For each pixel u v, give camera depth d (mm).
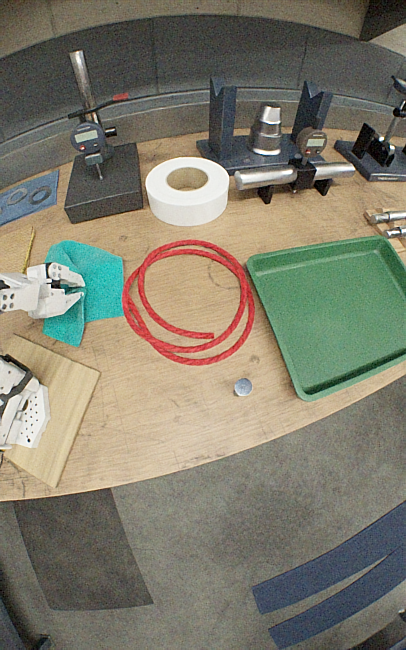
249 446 317
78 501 992
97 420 327
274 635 701
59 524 935
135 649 662
